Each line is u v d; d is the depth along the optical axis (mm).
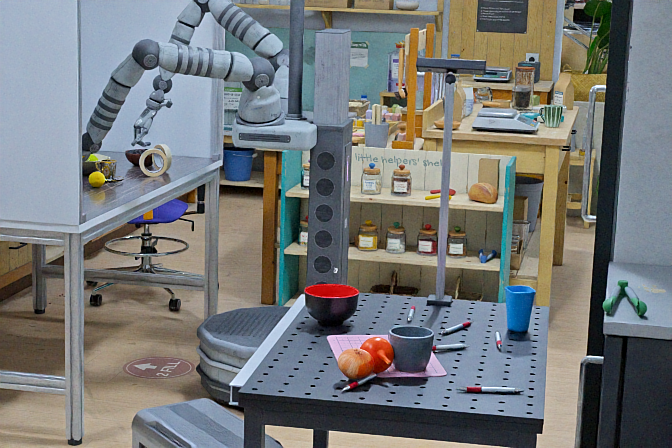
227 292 6502
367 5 8890
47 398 4898
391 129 6586
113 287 6529
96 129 4462
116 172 5304
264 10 9280
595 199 8702
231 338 4818
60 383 4409
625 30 3298
